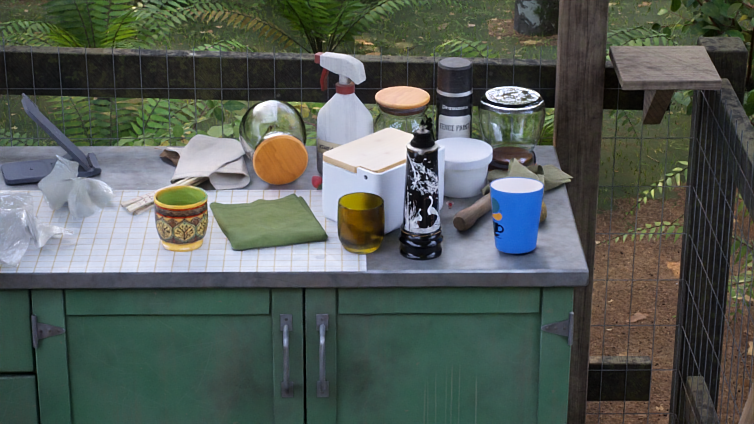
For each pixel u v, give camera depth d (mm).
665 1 7329
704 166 3799
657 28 6389
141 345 3242
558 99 3665
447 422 3318
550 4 6921
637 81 3492
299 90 3713
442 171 3362
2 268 3167
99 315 3217
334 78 3705
